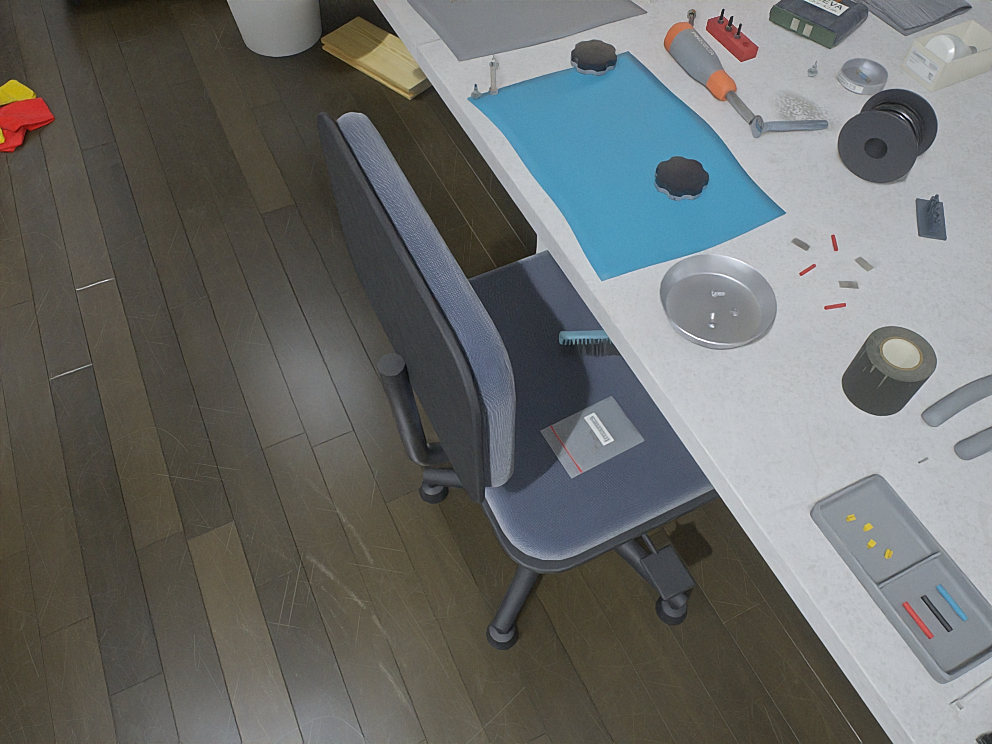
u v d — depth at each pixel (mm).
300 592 1253
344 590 1255
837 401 590
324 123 663
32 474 1371
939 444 569
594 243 679
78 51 2071
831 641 502
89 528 1315
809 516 538
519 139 756
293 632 1218
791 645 1207
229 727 1141
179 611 1236
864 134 696
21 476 1369
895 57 834
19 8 2185
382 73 1966
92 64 2039
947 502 544
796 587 518
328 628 1221
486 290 1007
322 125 678
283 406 1450
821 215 701
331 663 1191
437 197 1761
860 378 569
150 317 1568
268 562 1281
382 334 1544
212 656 1197
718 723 1144
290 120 1912
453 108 808
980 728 462
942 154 747
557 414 902
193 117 1919
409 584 1261
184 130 1891
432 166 1819
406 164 1823
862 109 727
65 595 1250
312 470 1376
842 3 853
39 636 1214
